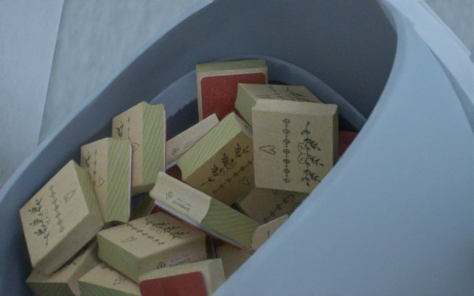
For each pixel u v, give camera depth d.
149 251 0.704
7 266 0.776
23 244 0.801
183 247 0.725
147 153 0.763
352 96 0.803
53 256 0.744
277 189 0.750
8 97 1.037
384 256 0.487
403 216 0.492
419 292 0.509
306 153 0.724
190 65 0.857
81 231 0.740
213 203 0.703
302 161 0.729
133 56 0.818
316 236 0.468
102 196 0.760
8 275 0.773
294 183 0.741
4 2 1.019
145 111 0.769
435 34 0.622
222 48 0.854
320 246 0.469
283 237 0.464
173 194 0.733
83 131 0.819
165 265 0.715
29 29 1.098
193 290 0.652
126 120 0.799
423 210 0.501
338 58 0.770
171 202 0.728
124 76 0.816
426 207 0.502
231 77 0.823
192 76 0.860
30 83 1.105
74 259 0.757
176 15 1.188
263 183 0.751
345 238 0.474
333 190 0.472
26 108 1.093
